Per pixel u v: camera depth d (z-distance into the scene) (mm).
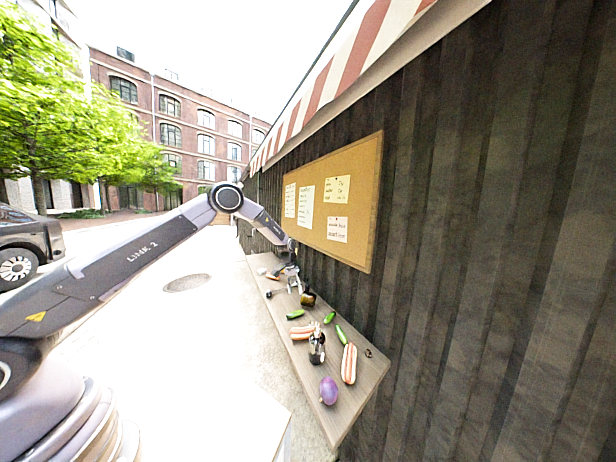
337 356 491
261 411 328
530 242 263
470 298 323
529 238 264
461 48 324
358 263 587
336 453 748
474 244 318
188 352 449
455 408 342
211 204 290
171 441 271
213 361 430
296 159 1098
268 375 1110
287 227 1216
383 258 529
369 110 565
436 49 377
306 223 941
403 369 450
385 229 522
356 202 591
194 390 355
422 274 408
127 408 310
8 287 1725
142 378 369
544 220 250
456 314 346
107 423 202
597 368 210
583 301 212
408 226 455
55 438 158
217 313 1725
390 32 291
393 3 282
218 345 1322
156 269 2683
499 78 279
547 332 239
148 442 267
